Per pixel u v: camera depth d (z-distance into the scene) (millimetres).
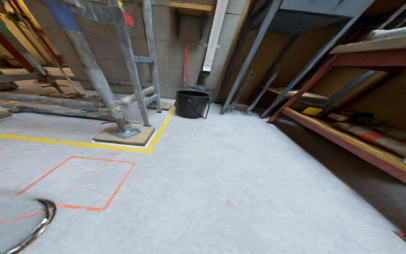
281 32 850
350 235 340
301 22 660
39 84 1421
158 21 852
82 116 771
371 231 355
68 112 758
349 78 859
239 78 830
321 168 583
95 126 719
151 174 456
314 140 839
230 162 557
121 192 384
